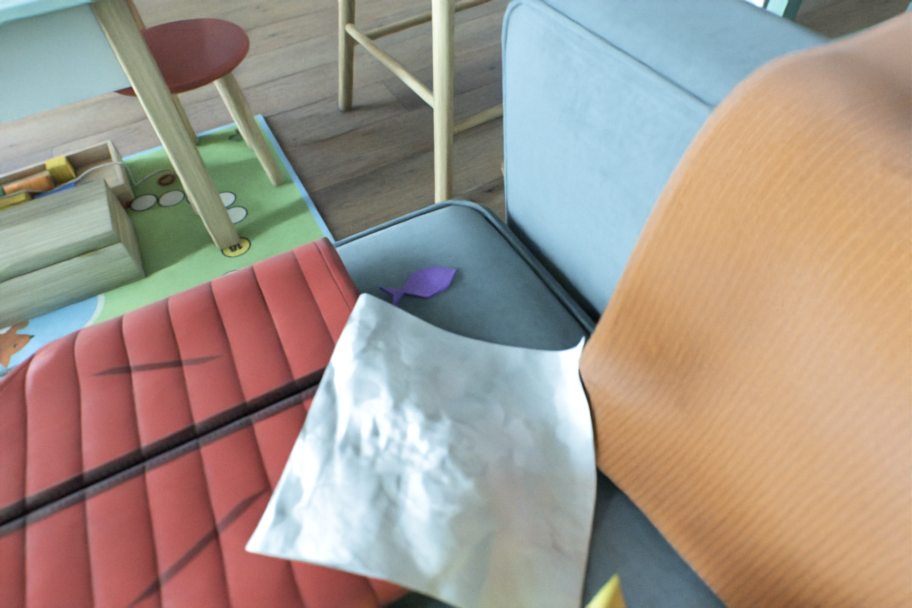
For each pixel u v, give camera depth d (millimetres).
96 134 1463
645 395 331
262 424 358
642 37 341
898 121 226
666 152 327
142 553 313
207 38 1095
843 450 262
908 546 253
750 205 248
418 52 1621
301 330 405
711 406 314
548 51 394
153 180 1307
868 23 1549
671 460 333
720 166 256
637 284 304
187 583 300
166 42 1095
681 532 317
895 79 242
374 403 354
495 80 1495
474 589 289
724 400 307
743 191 249
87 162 1307
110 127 1477
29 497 338
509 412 377
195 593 296
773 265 251
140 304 1062
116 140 1436
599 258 432
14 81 822
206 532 318
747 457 306
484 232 509
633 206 369
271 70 1612
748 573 300
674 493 327
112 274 1070
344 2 1244
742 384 296
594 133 376
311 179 1279
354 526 301
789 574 294
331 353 390
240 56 1053
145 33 1129
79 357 400
